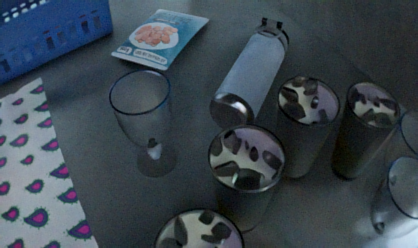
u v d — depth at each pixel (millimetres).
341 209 442
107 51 739
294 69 662
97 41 773
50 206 463
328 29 701
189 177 499
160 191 483
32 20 634
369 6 559
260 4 859
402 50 527
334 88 620
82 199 474
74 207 463
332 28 688
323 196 460
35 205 463
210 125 568
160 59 669
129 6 889
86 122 586
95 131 570
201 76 657
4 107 629
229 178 329
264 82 543
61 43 776
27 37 653
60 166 517
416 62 505
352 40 646
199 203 467
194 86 638
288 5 792
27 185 489
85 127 578
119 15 856
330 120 375
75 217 451
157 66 663
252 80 526
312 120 377
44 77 691
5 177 499
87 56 732
